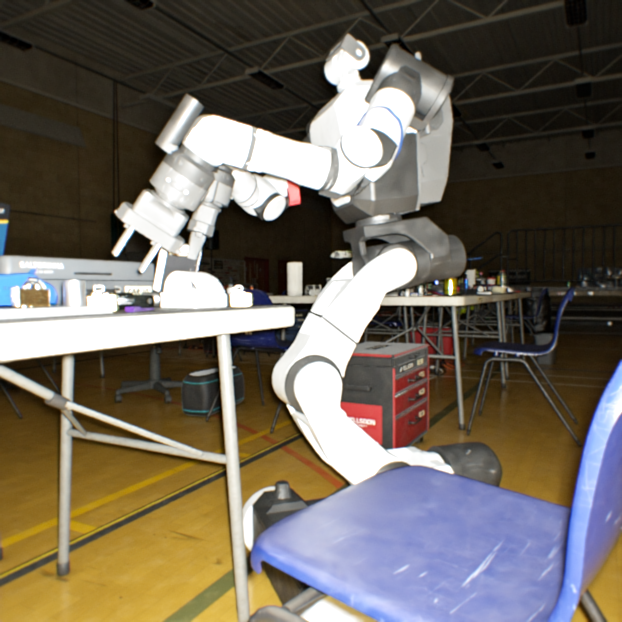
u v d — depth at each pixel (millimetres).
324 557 649
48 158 14345
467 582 622
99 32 14018
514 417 3300
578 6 10444
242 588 1205
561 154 23836
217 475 2279
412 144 1262
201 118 895
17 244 13618
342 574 611
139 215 910
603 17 13373
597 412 424
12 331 683
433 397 3928
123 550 1641
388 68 1097
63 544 1492
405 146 1257
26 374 5172
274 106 19752
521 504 826
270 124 21551
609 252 23114
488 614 555
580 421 3189
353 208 1308
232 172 1244
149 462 2483
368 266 1284
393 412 2358
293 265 3696
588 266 23511
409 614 544
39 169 14120
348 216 1373
